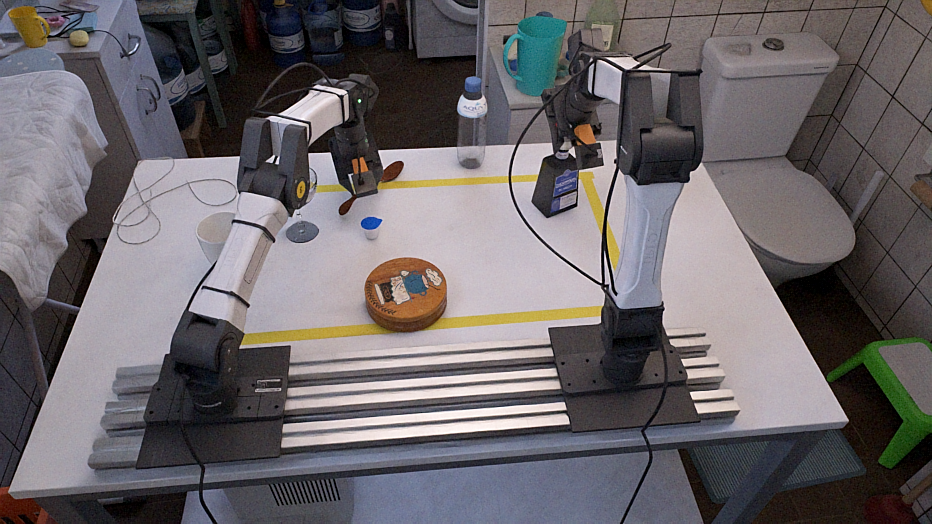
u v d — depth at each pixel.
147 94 2.309
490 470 1.660
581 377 1.015
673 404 0.997
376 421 0.971
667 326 1.162
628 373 0.987
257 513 1.539
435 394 1.006
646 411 0.987
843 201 2.416
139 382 1.008
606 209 0.882
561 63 1.960
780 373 1.098
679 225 1.347
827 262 1.923
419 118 3.154
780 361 1.115
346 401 0.994
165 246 1.270
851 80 2.319
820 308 2.378
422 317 1.119
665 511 1.597
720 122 2.150
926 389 1.889
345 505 1.557
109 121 2.079
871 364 1.978
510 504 1.600
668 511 1.597
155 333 1.124
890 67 2.140
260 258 0.964
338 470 0.979
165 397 0.973
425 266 1.191
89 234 2.389
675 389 1.016
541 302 1.194
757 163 2.303
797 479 1.910
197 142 2.777
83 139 1.658
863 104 2.273
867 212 2.304
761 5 2.067
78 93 1.688
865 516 1.837
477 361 1.051
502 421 0.976
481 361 1.052
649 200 0.832
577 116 1.135
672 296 1.211
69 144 1.578
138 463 0.910
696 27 2.088
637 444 1.019
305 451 0.961
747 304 1.202
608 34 1.951
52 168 1.463
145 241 1.275
